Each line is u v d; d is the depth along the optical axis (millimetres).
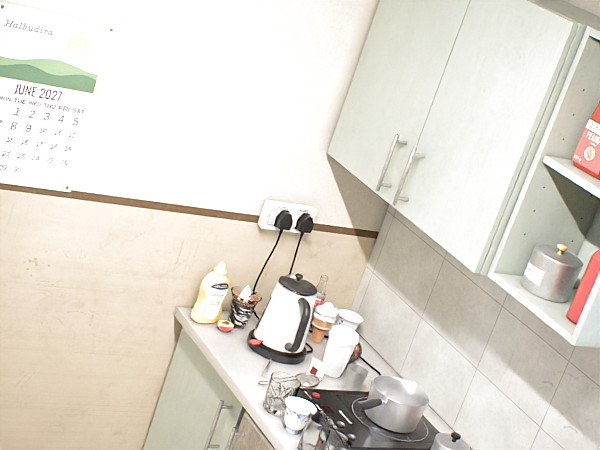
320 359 3724
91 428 3799
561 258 3016
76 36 3233
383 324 3900
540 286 3022
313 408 3239
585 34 2917
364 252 3988
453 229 3184
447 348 3624
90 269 3557
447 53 3287
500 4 3127
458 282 3615
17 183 3336
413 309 3780
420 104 3362
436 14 3347
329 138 3736
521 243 3098
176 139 3502
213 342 3592
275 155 3675
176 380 3756
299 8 3500
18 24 3150
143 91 3392
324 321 3789
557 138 3002
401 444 3236
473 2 3219
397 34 3489
